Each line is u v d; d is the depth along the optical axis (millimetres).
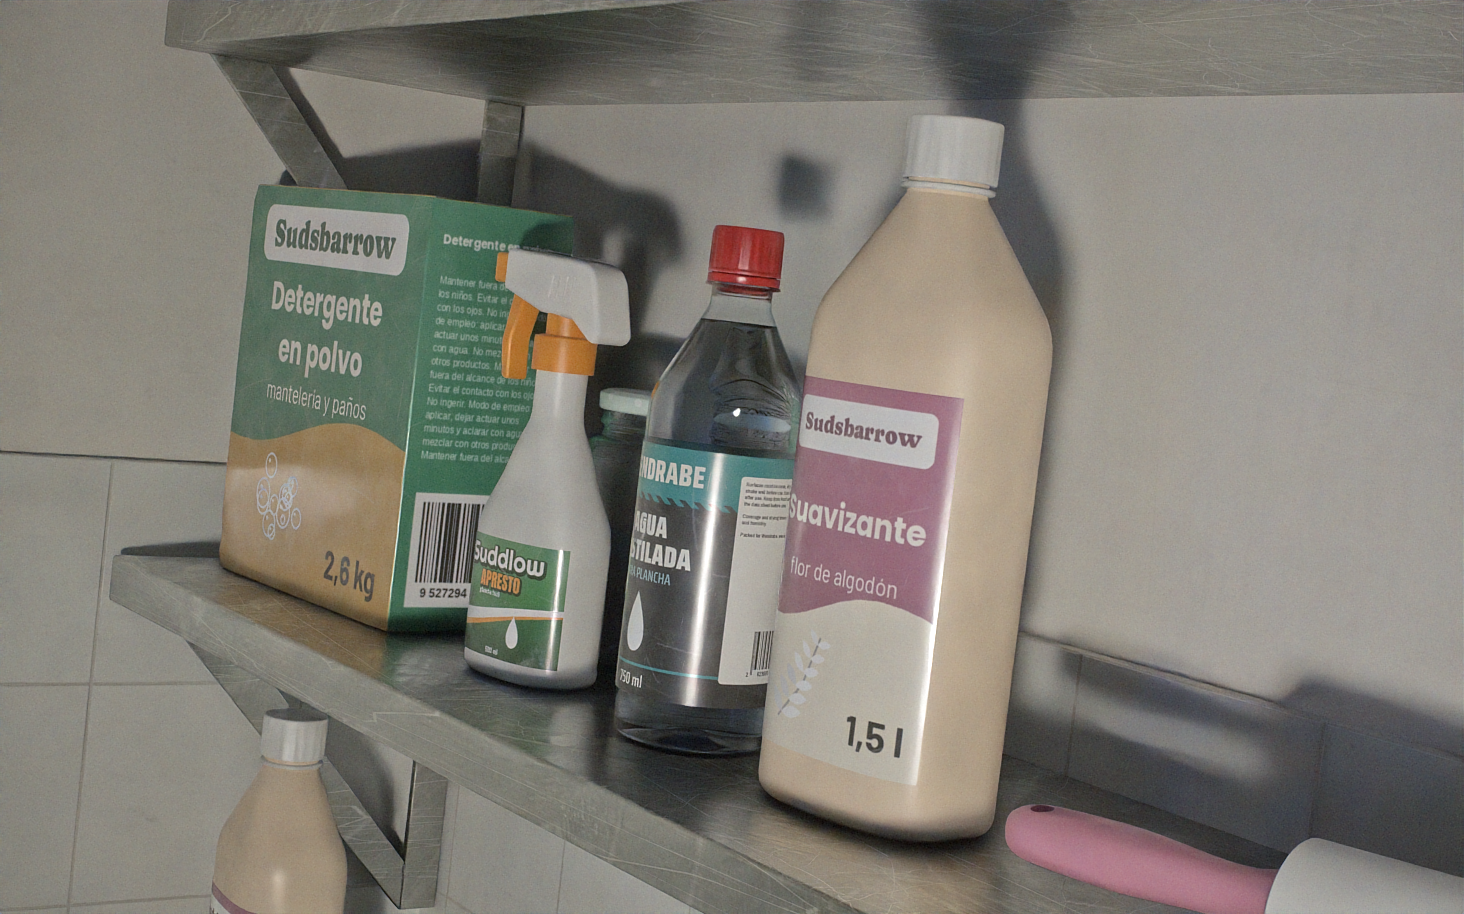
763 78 1153
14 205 1372
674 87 1260
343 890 1356
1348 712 935
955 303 863
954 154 884
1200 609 1006
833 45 976
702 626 993
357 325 1272
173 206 1431
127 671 1441
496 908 1499
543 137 1528
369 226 1268
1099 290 1072
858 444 886
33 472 1389
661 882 869
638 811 886
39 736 1412
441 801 1559
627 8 933
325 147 1488
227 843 1367
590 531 1110
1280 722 952
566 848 1429
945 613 864
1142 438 1042
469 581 1259
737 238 1004
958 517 862
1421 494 911
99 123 1397
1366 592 930
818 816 899
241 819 1364
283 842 1335
